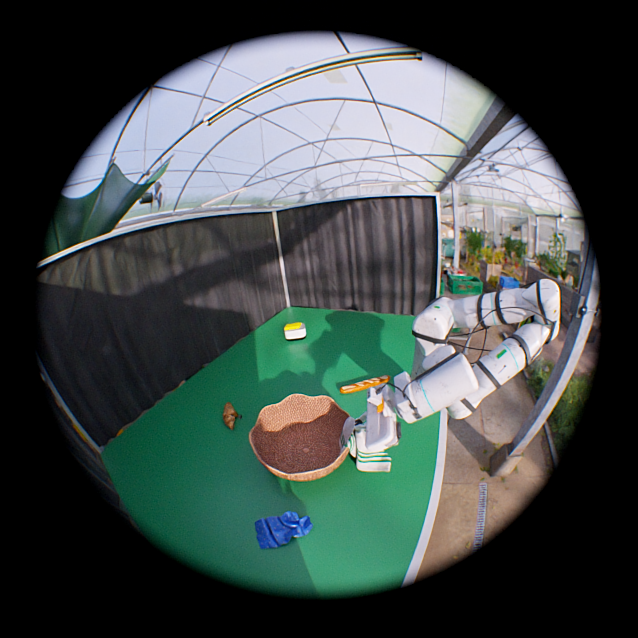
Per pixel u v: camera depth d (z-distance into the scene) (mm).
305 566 274
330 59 448
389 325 1460
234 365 1212
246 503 471
